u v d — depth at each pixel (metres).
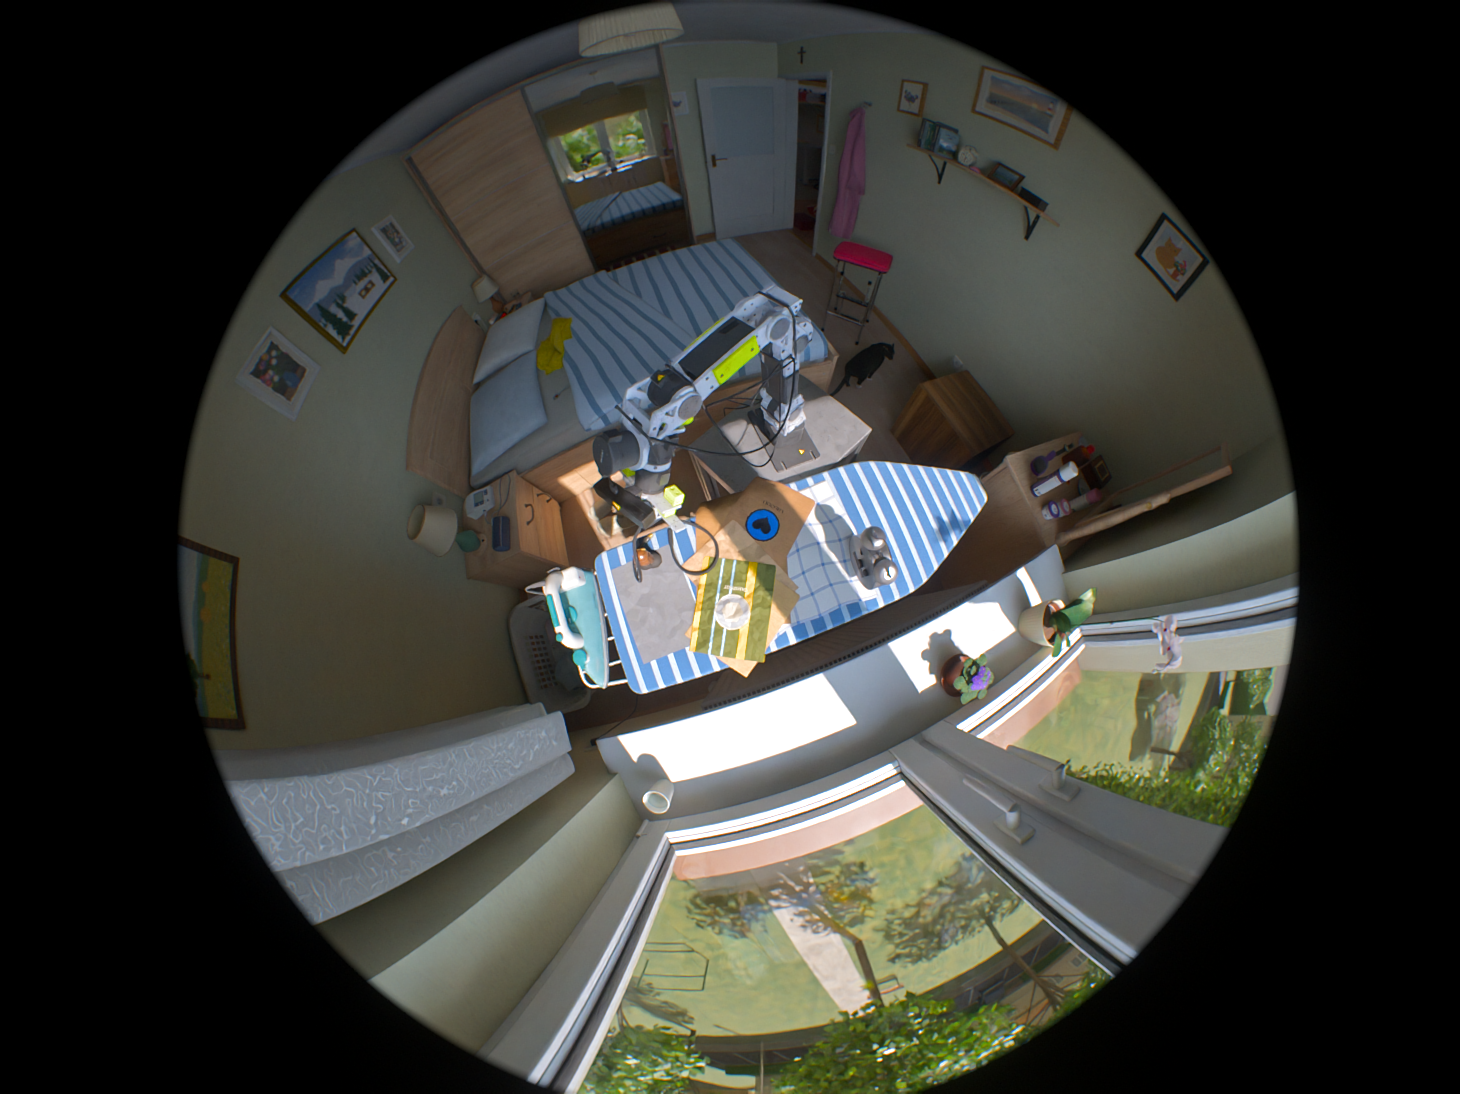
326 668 0.347
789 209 2.115
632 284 1.469
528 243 1.389
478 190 0.659
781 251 2.234
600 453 0.423
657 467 0.500
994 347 1.161
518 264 1.528
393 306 0.614
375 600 0.632
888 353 1.596
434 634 0.893
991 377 1.300
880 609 1.543
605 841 0.471
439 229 0.717
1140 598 0.382
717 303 1.365
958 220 0.783
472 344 1.360
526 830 0.374
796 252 2.224
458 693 0.909
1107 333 0.462
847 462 1.001
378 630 0.614
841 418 0.845
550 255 1.611
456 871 0.195
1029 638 0.634
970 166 0.418
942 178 0.619
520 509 1.269
